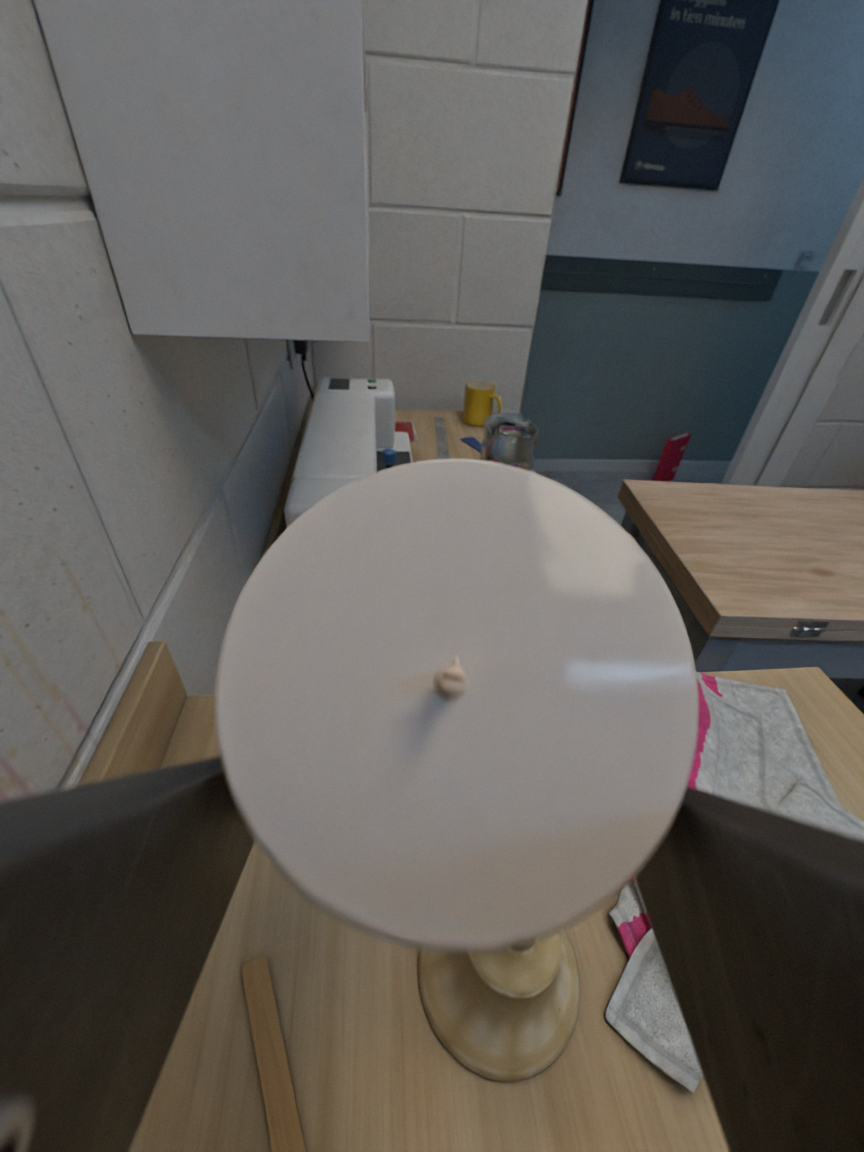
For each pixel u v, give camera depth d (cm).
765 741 36.3
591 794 6.6
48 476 24.0
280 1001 23.4
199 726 35.1
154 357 36.0
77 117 25.7
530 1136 20.4
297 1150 19.5
